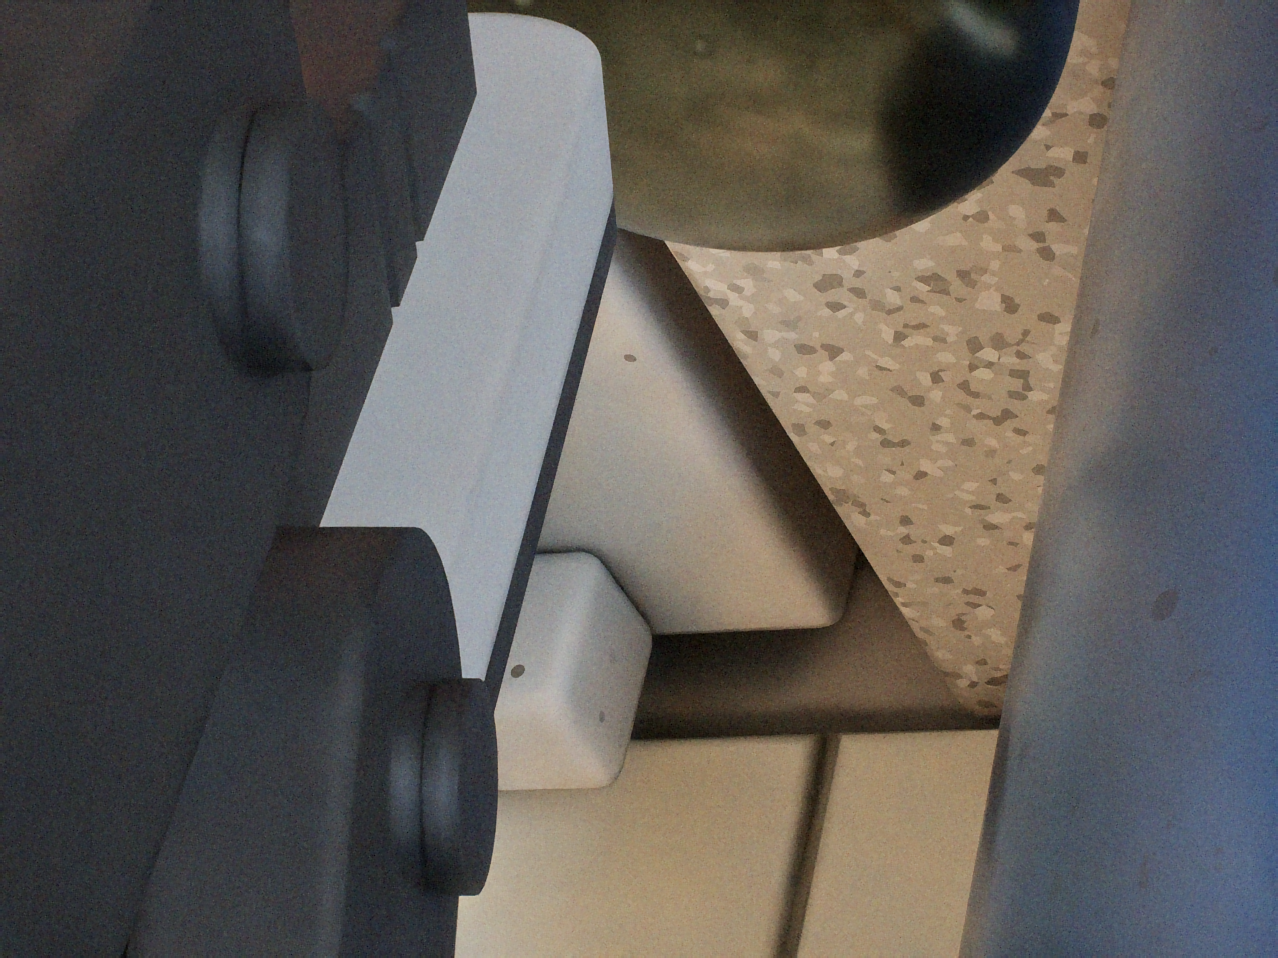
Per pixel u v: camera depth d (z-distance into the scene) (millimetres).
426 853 71
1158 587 264
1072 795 261
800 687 511
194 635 55
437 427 89
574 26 228
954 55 225
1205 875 241
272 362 57
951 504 439
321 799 67
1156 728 255
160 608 53
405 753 71
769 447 466
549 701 467
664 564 482
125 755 51
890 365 415
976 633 466
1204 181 290
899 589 460
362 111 90
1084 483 286
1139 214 301
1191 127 298
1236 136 289
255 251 56
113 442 51
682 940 482
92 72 51
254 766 68
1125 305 294
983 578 453
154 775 53
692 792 497
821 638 515
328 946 66
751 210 242
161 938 66
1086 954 248
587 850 499
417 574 74
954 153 234
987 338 405
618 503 471
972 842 470
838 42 224
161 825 53
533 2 227
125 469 51
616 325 433
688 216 244
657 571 485
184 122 55
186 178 55
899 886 471
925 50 224
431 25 99
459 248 97
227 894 66
